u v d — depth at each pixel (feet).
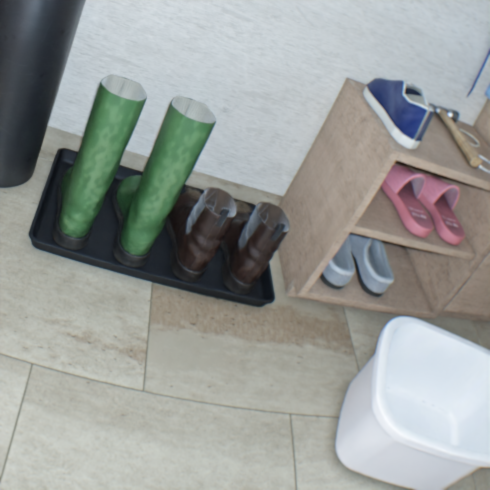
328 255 3.381
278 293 3.737
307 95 4.127
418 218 3.414
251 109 4.237
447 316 3.776
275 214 3.704
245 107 4.237
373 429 2.214
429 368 2.812
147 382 2.791
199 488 2.174
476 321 3.766
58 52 3.641
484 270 3.306
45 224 3.799
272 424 2.633
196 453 2.386
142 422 2.527
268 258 3.491
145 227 3.480
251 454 2.416
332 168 3.769
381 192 3.817
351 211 3.269
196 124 3.110
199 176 4.534
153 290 3.499
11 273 3.309
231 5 3.934
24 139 3.872
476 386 2.609
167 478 2.212
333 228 3.426
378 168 3.117
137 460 2.292
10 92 3.653
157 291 3.499
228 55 4.088
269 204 3.710
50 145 4.598
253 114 4.252
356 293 3.618
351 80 3.972
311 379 3.004
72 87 4.363
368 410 2.340
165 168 3.275
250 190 4.529
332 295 3.550
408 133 3.083
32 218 3.836
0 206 3.852
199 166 4.501
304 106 4.166
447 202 3.789
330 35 3.911
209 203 3.792
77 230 3.553
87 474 2.160
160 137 3.331
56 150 4.610
